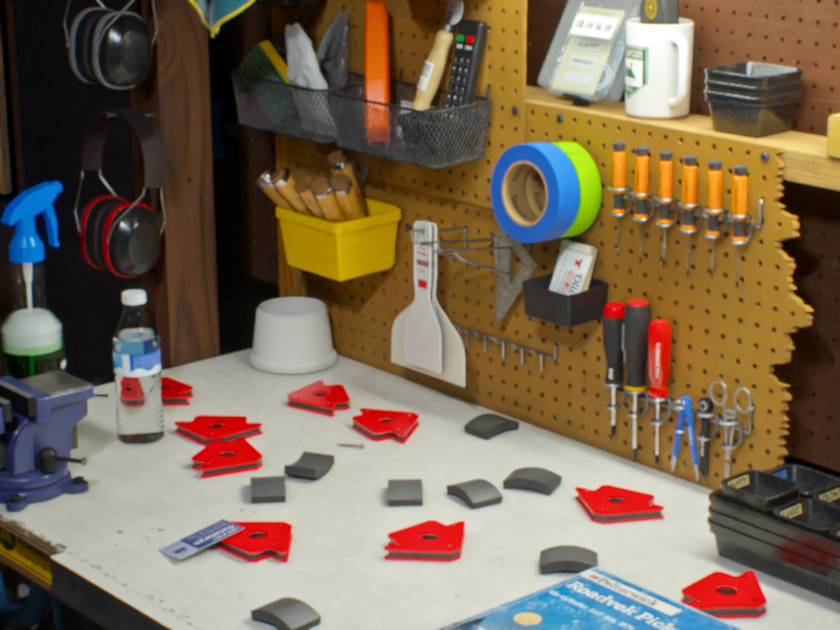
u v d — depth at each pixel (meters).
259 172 3.094
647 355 2.313
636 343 2.294
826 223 2.225
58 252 3.859
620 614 1.887
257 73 2.650
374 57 2.488
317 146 2.753
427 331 2.520
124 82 2.566
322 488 2.300
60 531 2.174
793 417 2.321
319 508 2.238
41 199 2.429
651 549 2.116
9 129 3.859
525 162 2.306
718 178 2.157
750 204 2.155
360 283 2.747
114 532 2.170
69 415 2.287
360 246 2.605
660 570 2.061
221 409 2.585
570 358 2.435
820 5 2.171
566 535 2.156
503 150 2.448
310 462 2.352
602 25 2.350
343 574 2.055
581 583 1.959
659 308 2.297
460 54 2.434
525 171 2.352
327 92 2.533
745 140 2.153
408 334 2.552
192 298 2.764
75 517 2.214
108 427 2.517
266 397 2.634
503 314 2.479
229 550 2.111
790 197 2.259
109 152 3.629
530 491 2.288
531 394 2.506
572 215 2.294
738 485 2.094
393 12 2.563
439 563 2.082
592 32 2.358
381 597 1.997
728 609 1.941
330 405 2.555
